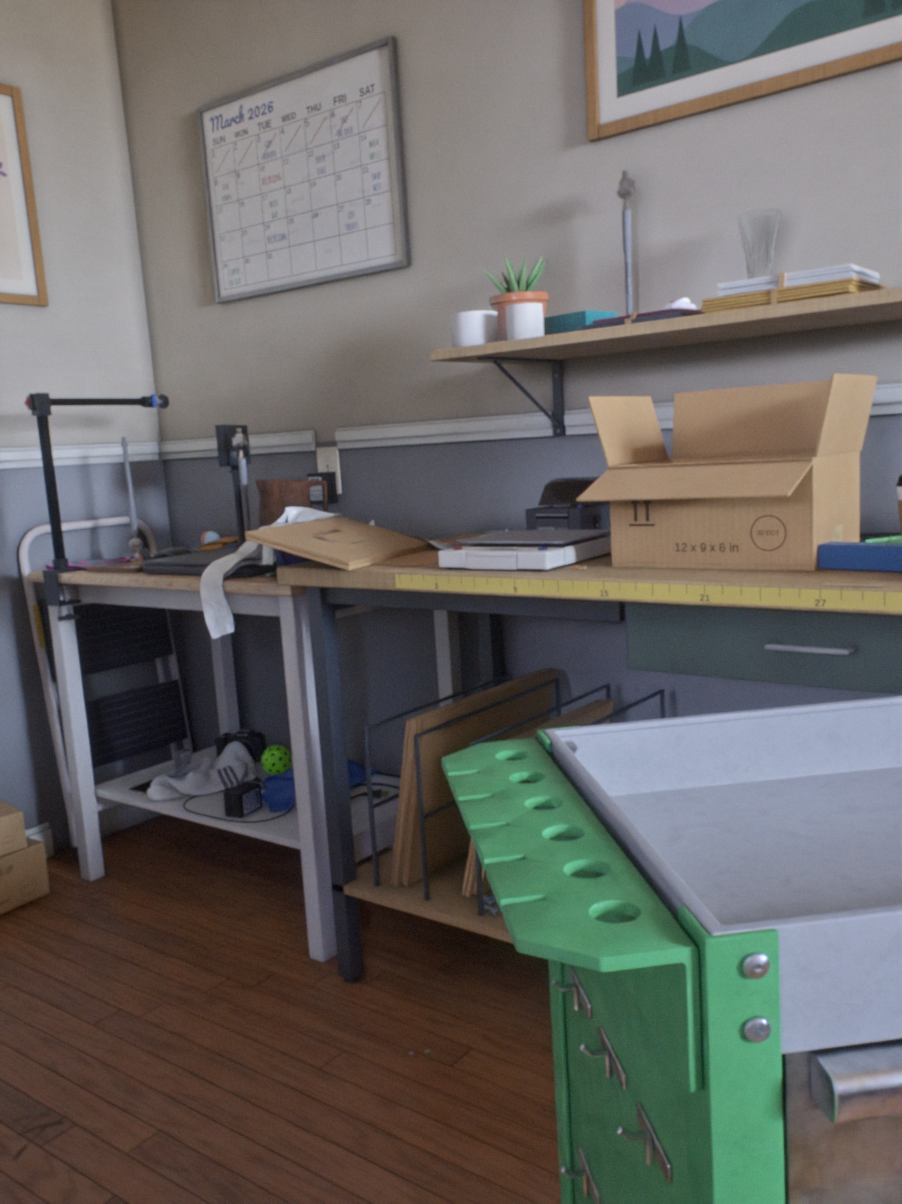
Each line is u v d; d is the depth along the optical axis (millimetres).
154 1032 1867
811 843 692
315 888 2054
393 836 2242
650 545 1536
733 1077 466
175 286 2804
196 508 2904
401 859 1917
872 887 623
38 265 2624
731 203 1870
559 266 2098
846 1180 492
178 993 1996
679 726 803
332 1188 1448
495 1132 1541
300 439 2595
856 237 1754
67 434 2724
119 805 2889
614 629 2157
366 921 2245
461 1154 1499
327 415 2547
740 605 1343
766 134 1815
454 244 2241
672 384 1993
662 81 1902
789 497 1407
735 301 1607
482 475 2295
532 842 588
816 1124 485
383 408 2436
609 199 2009
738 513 1451
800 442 1611
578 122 2023
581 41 1993
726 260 1892
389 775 2509
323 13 2353
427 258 2290
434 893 1889
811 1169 488
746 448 1660
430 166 2246
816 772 824
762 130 1818
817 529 1410
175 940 2215
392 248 2333
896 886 622
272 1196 1440
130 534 2888
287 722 2821
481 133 2157
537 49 2050
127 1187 1478
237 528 2541
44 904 2441
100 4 2746
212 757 2761
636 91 1934
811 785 802
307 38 2392
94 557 2803
